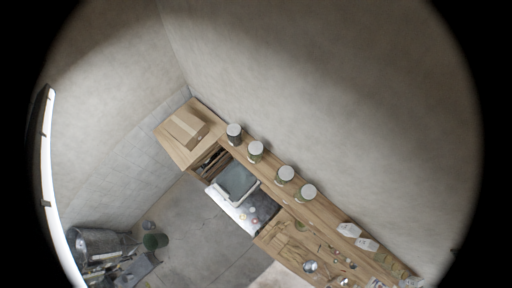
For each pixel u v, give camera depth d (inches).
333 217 40.89
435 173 12.33
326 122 23.74
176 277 77.29
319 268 56.66
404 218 21.89
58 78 18.81
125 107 44.02
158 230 90.84
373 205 28.14
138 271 66.08
